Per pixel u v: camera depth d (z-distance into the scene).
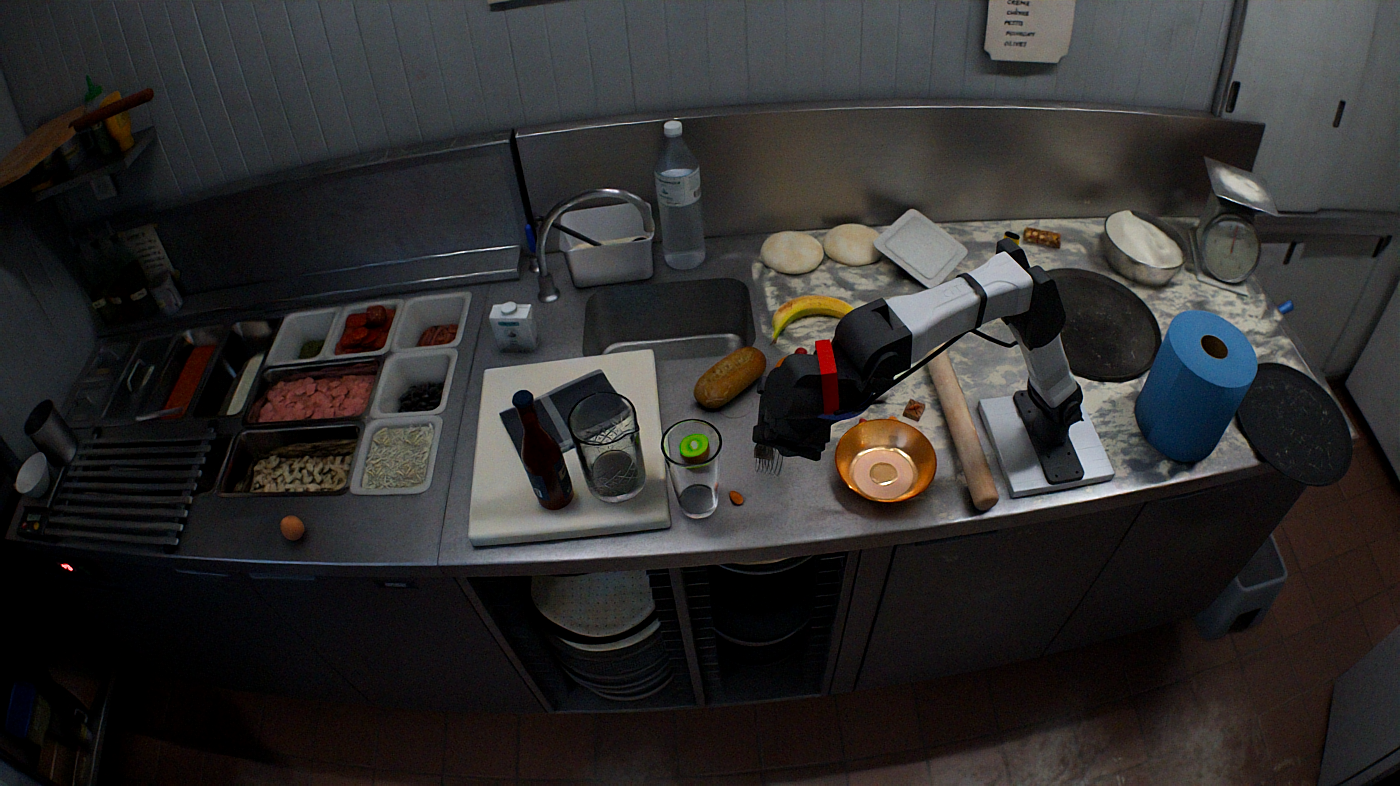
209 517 1.192
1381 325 2.028
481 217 1.597
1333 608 1.721
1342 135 1.529
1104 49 1.425
